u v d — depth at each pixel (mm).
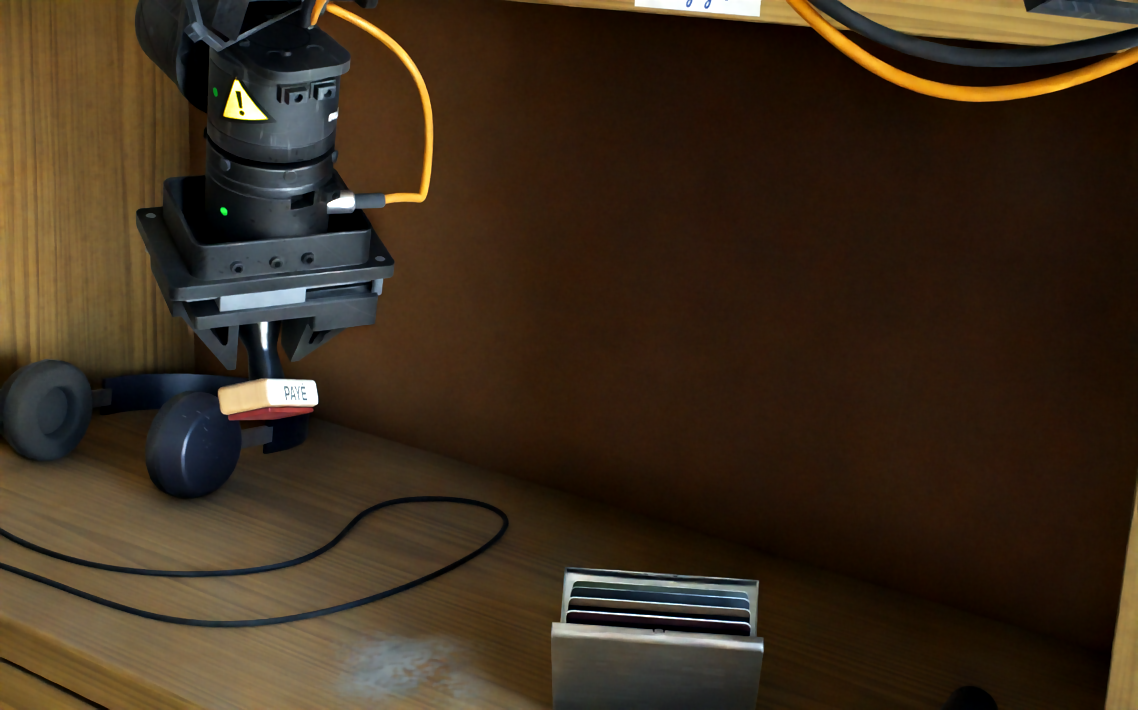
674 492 1004
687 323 974
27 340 1125
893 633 868
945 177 858
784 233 922
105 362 1184
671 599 763
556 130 1004
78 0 1105
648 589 776
